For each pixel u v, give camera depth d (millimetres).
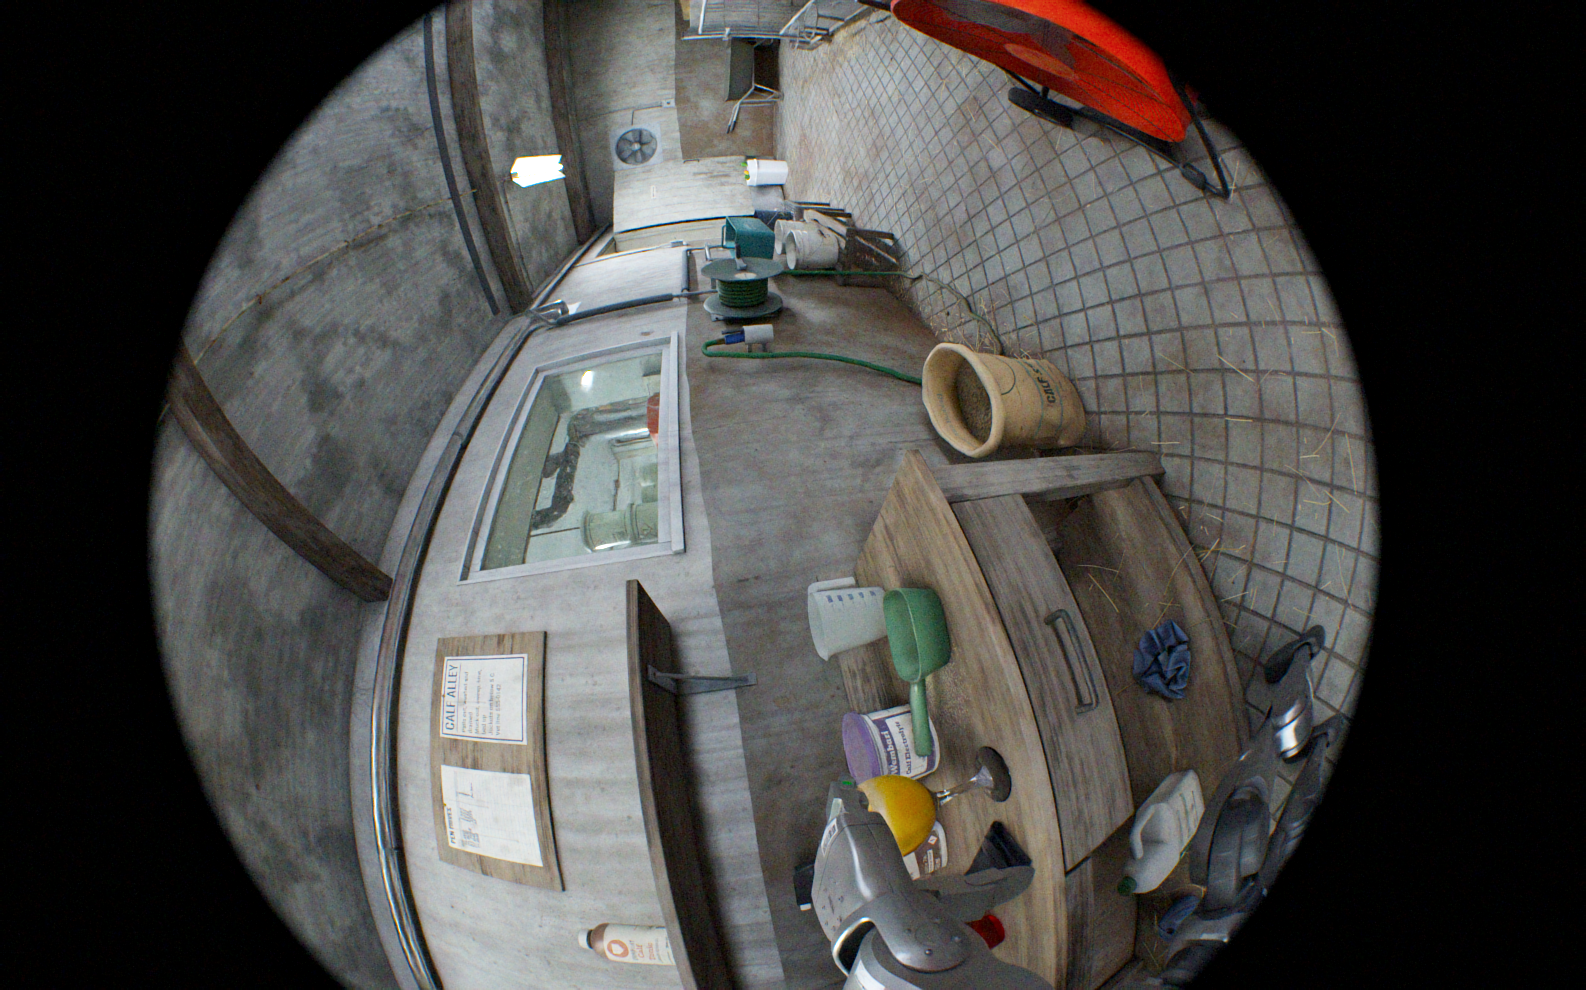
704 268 1359
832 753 615
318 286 337
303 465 460
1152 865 194
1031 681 314
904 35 478
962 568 393
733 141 2776
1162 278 362
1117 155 250
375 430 795
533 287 2030
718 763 606
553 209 2129
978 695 368
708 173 2893
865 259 1917
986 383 735
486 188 1029
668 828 400
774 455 1020
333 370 532
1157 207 251
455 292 1165
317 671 439
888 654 654
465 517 911
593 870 462
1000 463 509
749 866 493
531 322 1550
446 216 889
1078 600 744
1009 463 510
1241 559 319
